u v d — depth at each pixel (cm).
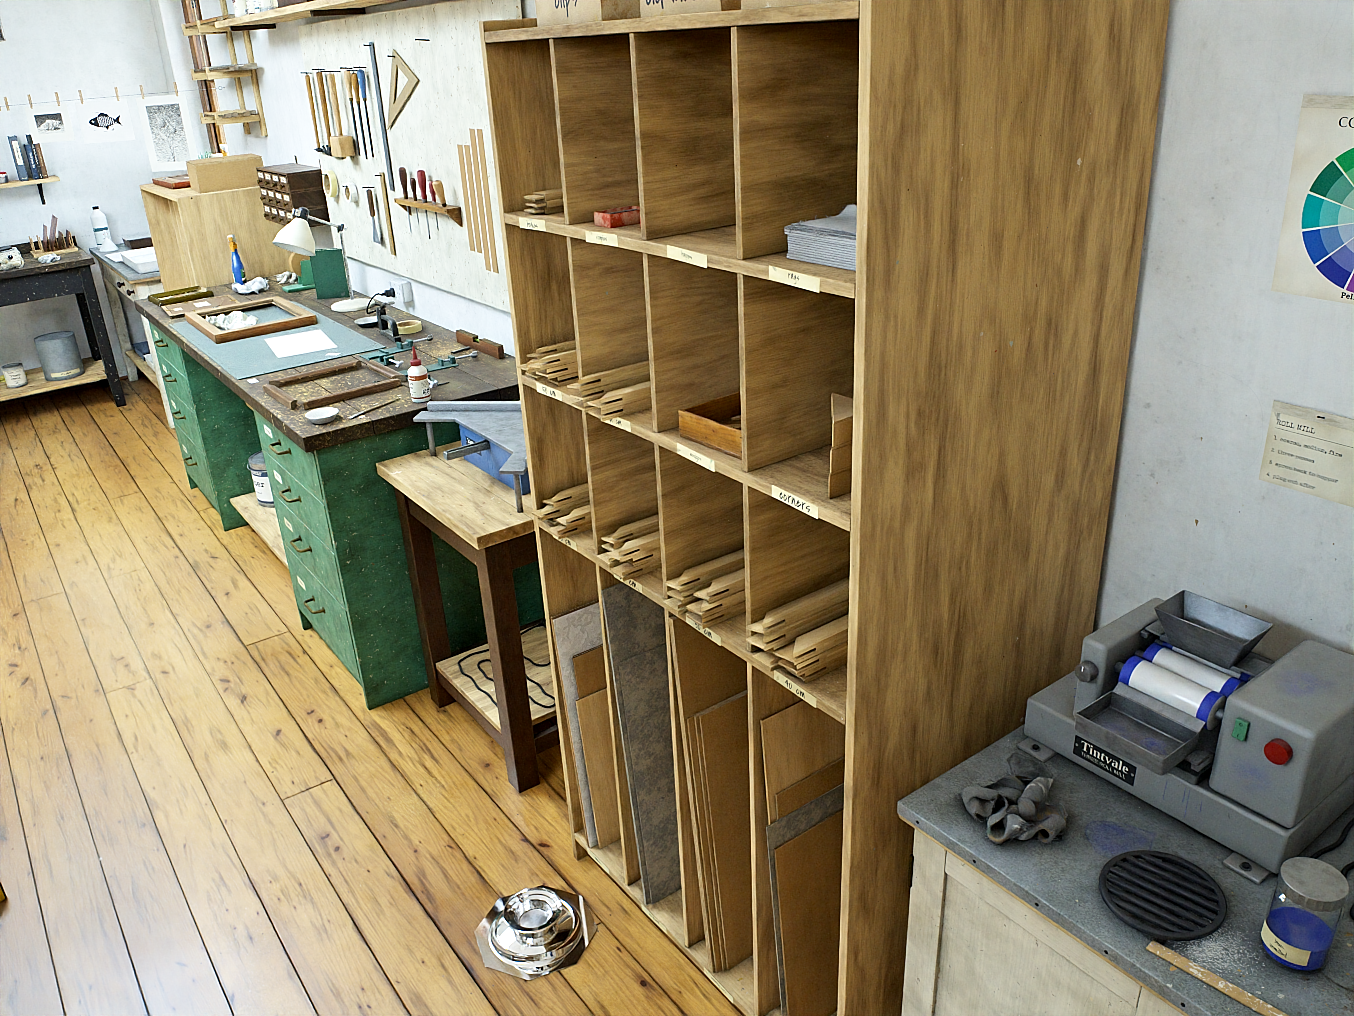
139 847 266.2
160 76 631.1
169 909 245.9
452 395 302.7
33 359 638.8
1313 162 132.7
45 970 229.9
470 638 331.4
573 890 246.8
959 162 125.3
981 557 153.9
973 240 131.2
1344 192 130.7
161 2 599.9
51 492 497.6
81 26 598.7
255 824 272.6
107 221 639.3
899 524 140.1
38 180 593.8
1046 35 127.4
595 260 179.5
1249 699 129.8
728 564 181.9
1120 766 147.2
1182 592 148.3
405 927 237.9
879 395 129.8
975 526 150.5
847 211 142.8
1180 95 144.7
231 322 396.4
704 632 174.8
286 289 449.0
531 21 182.8
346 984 223.7
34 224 616.6
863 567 138.5
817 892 188.9
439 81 322.8
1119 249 150.4
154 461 528.5
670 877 230.3
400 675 320.5
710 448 162.7
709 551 185.1
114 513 469.6
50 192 616.3
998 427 146.4
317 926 239.3
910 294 127.5
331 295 432.7
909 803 149.5
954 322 133.9
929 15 115.3
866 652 144.7
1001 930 144.0
